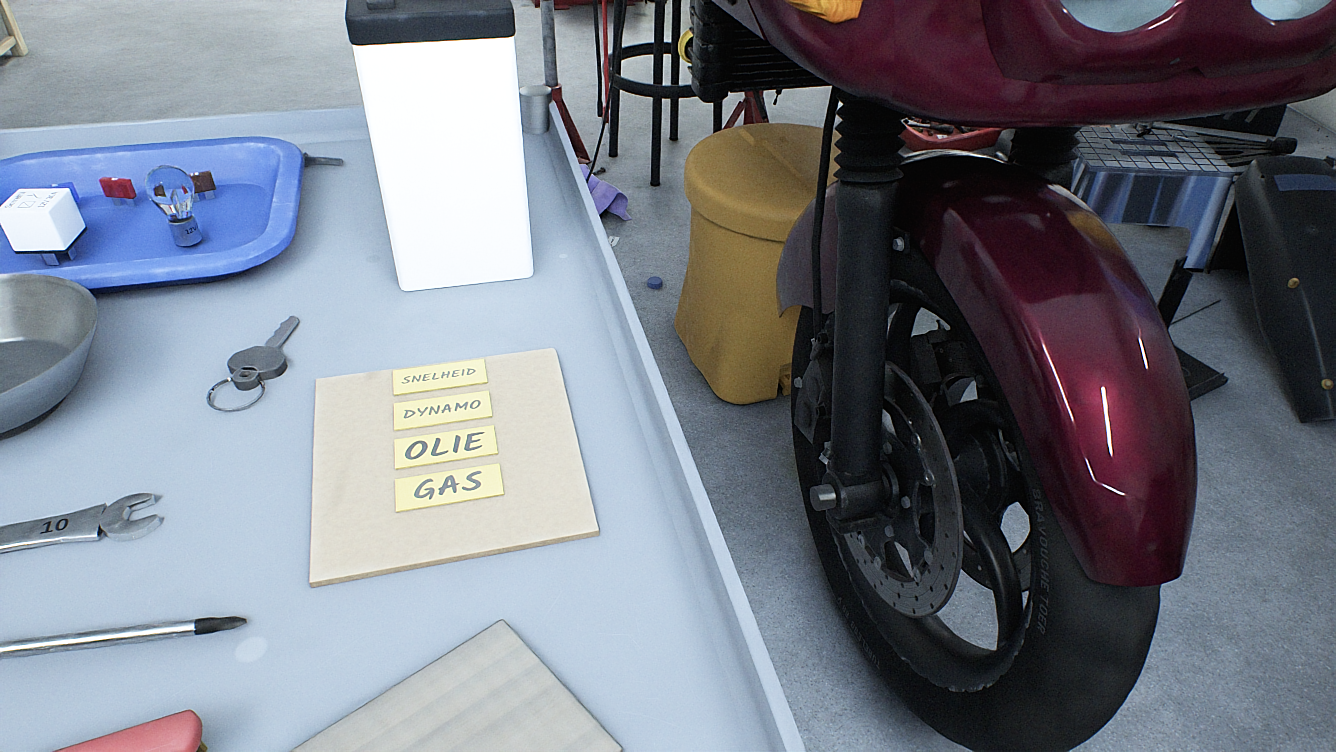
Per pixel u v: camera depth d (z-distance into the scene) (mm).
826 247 1036
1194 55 593
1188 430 733
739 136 1587
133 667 320
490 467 396
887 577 1062
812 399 1080
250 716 307
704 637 336
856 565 1214
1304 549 1392
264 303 499
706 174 1466
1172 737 1139
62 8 3251
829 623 1260
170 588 347
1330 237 1709
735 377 1583
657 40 2074
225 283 513
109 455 403
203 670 320
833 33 581
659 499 391
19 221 492
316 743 288
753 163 1503
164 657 323
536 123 679
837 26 579
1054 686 807
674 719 310
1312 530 1424
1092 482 712
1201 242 1988
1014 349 749
